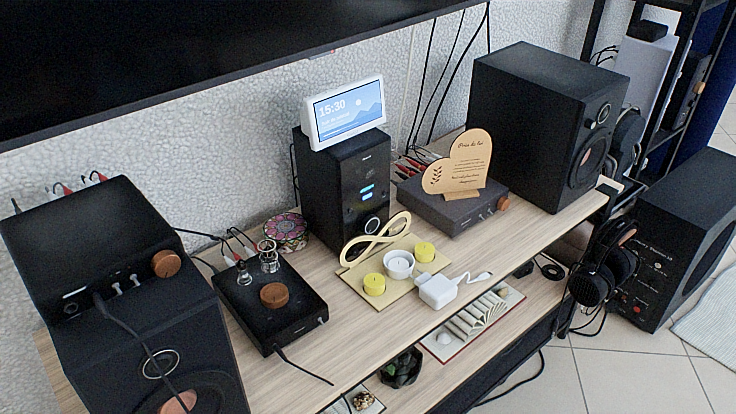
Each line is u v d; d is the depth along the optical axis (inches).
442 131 52.73
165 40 26.03
